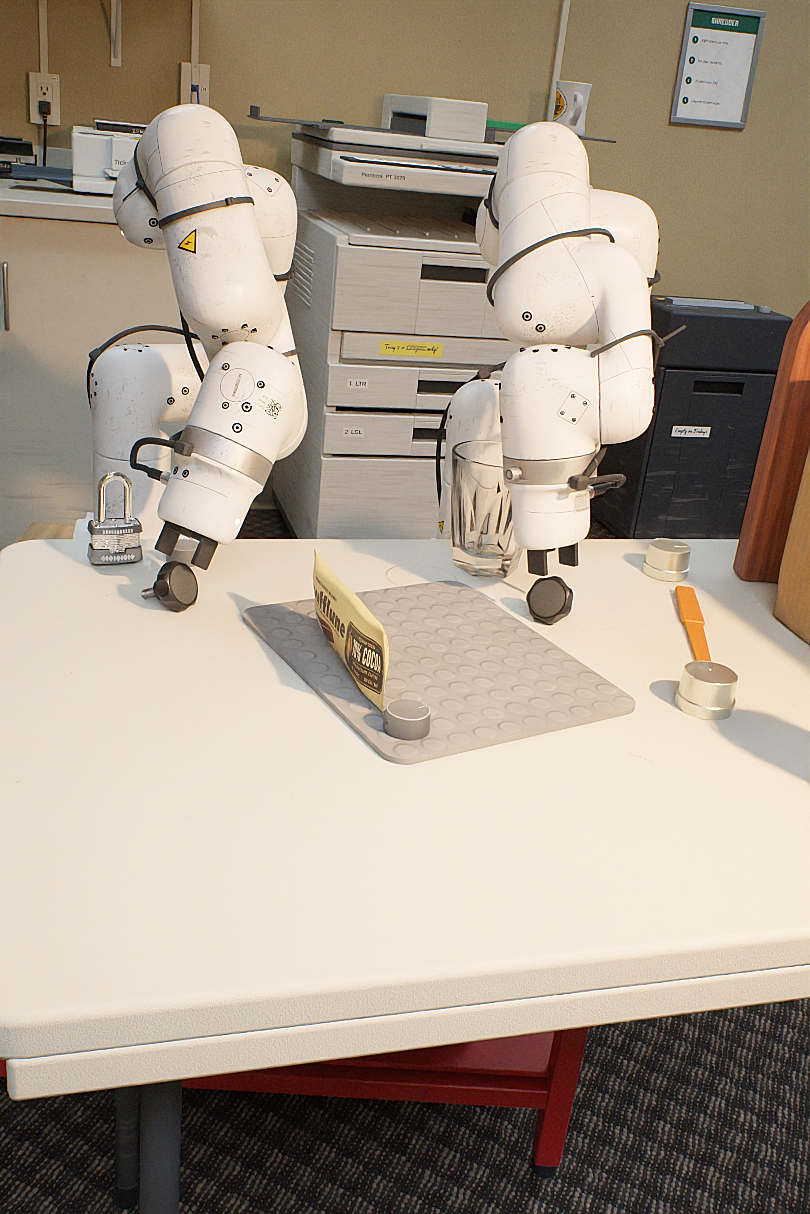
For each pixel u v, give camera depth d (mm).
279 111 2985
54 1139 1331
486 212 1065
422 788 725
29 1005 525
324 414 2663
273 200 1068
